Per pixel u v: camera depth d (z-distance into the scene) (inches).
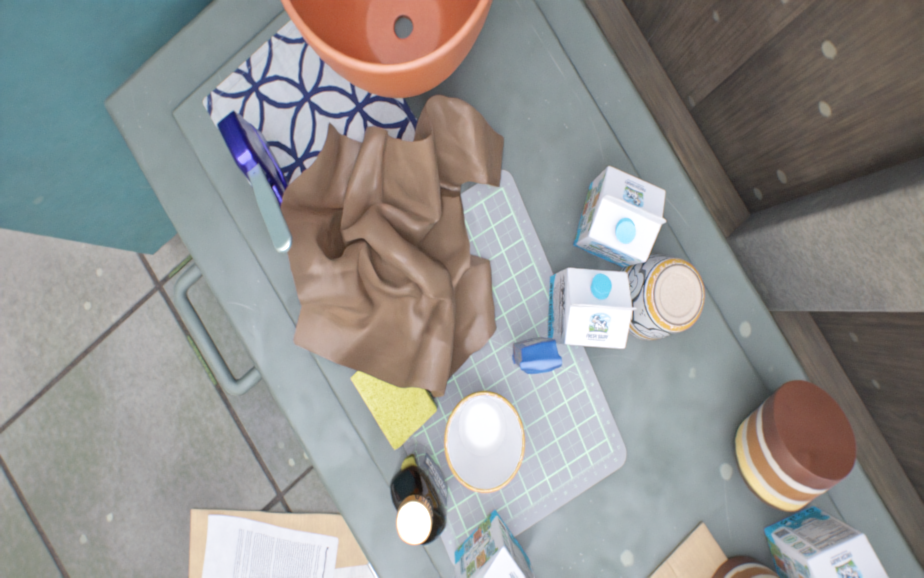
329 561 48.77
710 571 25.42
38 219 33.54
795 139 25.42
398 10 25.69
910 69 18.70
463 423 25.28
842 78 21.42
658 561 25.59
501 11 26.08
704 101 30.59
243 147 22.32
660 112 32.02
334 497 26.14
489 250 25.75
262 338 26.25
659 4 29.29
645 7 30.63
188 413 49.30
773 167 28.22
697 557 25.43
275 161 25.30
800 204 26.45
